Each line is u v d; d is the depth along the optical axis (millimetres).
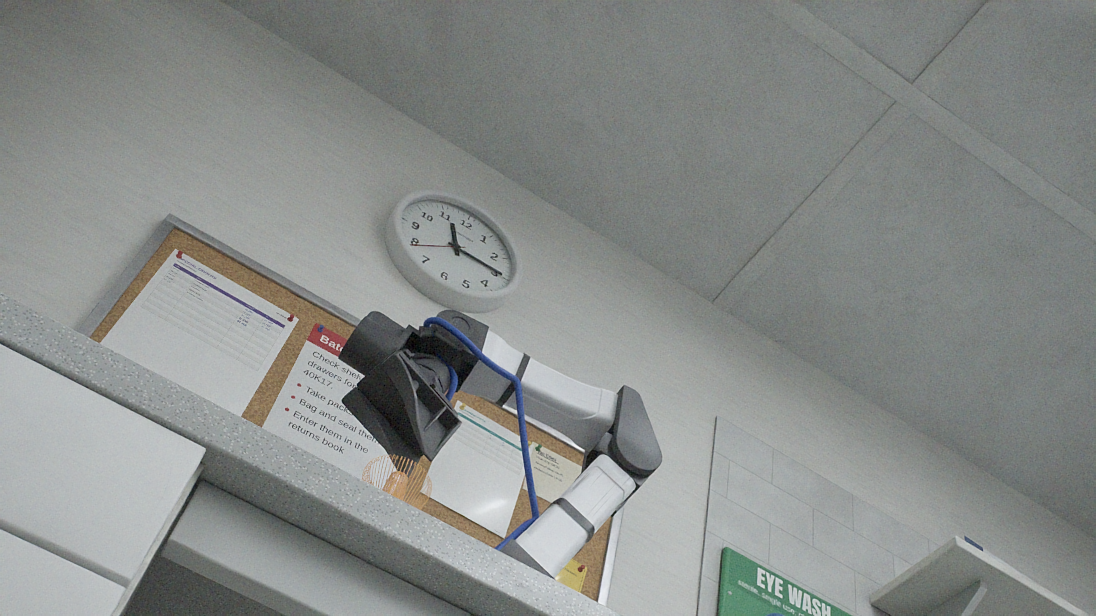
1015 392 2435
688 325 2313
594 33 2051
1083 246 2174
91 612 684
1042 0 1881
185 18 2045
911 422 2540
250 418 1573
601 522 1227
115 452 757
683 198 2251
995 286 2266
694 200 2250
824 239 2260
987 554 1956
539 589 877
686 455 2055
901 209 2186
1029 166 2082
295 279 1797
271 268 1784
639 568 1817
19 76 1745
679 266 2362
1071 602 2457
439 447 1104
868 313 2362
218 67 2012
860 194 2179
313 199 1935
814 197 2196
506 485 1752
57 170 1672
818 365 2476
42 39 1820
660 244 2333
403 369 1123
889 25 1952
